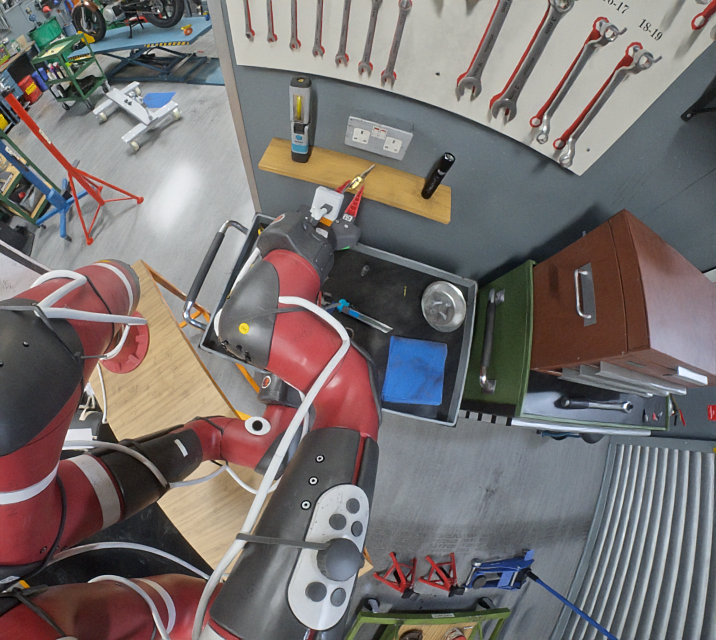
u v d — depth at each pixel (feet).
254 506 0.500
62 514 0.400
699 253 0.873
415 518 3.474
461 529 3.225
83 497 0.508
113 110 8.131
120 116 7.914
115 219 6.144
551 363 1.502
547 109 1.029
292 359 0.867
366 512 0.492
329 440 0.664
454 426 1.878
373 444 0.663
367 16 1.118
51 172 7.094
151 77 8.513
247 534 0.441
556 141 1.196
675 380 0.787
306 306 0.918
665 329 0.683
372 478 0.582
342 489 0.520
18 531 0.229
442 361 2.191
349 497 0.503
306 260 1.069
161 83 8.578
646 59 0.444
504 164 1.673
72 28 9.184
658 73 0.438
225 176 6.503
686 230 0.881
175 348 2.375
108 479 0.635
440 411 2.036
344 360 0.885
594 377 1.196
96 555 2.950
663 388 0.859
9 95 2.663
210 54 9.294
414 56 1.231
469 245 2.738
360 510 0.485
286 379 0.913
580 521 2.576
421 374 2.166
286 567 0.350
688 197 0.728
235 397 4.564
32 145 7.938
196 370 2.297
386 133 1.766
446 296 2.415
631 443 2.613
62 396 0.410
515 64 0.971
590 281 1.302
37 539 0.277
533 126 1.216
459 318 2.267
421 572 2.903
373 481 0.580
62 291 0.578
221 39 1.575
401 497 3.690
